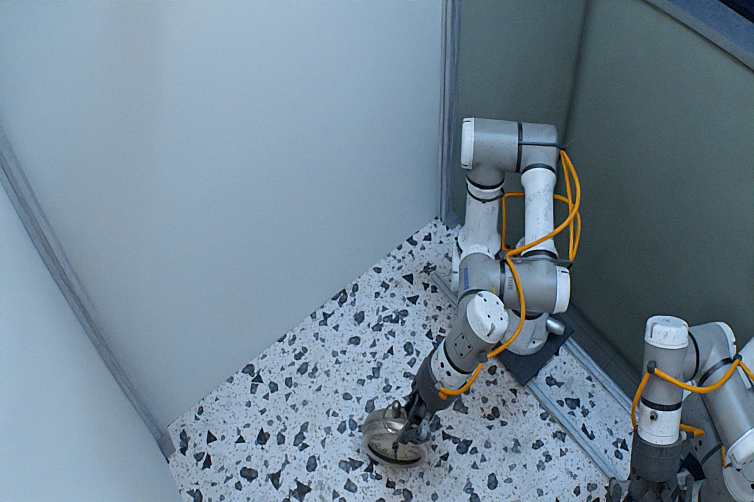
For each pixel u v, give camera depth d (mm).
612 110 1630
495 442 1058
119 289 865
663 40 1362
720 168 1364
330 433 1091
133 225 826
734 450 606
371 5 931
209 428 1108
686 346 654
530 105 1596
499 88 1441
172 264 919
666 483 695
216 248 972
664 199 1589
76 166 709
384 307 1265
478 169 912
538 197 854
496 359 1167
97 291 835
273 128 926
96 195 754
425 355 1185
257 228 1018
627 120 1595
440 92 1176
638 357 1979
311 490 1024
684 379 664
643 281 1808
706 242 1505
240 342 1145
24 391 398
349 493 1017
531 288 802
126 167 768
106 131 718
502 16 1294
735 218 1379
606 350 2083
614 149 1690
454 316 1239
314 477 1039
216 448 1081
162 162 809
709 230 1478
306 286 1204
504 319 751
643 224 1708
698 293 1606
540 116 1671
